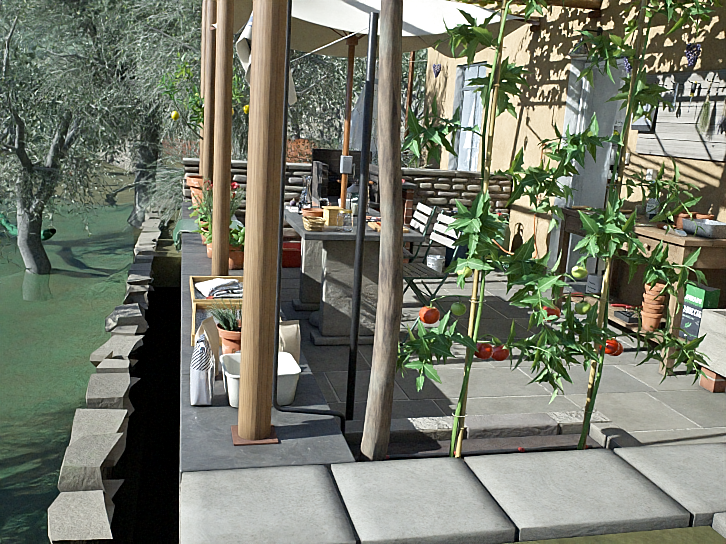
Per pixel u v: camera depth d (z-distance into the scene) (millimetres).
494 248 1892
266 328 1887
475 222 1824
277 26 1730
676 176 2098
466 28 1959
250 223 1830
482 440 2501
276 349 2007
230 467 1802
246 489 1700
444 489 1757
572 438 2562
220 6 3505
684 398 4039
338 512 1628
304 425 2071
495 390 3984
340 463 1868
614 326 5476
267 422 1955
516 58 7652
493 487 1785
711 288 4535
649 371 4470
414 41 5525
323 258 4552
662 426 3630
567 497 1754
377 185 6769
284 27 1748
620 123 10670
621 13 5821
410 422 2514
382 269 1839
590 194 6923
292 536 1523
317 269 5353
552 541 1632
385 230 1804
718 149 4724
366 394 3814
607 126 6807
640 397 4014
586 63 6556
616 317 5055
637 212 5385
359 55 5492
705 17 4274
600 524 1665
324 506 1647
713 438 3519
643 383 4246
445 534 1574
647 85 2108
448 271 1903
